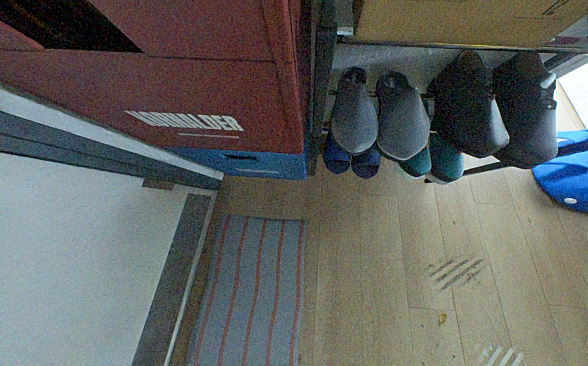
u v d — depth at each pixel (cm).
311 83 44.1
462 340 48.5
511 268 54.6
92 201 27.4
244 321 49.8
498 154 29.7
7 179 19.6
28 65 14.0
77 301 26.5
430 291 52.6
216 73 13.5
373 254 56.2
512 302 51.5
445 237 57.9
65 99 18.8
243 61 12.2
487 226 59.1
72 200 25.1
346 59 36.3
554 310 50.8
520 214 60.4
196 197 52.2
